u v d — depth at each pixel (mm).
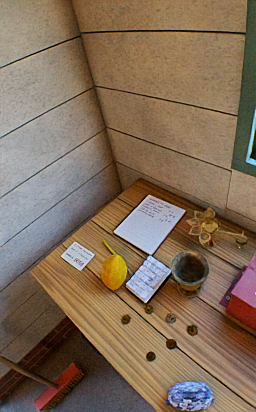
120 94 801
